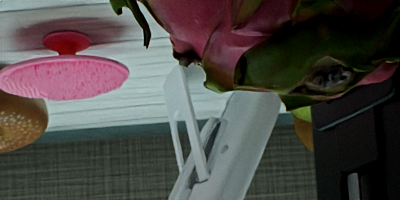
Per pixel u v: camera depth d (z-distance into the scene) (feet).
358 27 0.454
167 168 2.152
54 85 1.149
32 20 1.091
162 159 2.159
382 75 0.473
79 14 1.077
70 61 1.076
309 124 1.461
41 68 1.079
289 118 1.796
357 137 0.846
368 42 0.444
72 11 1.065
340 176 0.891
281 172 2.103
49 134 1.849
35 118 1.343
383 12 0.447
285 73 0.448
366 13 0.441
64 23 1.108
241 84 0.485
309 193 2.081
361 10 0.441
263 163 2.115
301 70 0.435
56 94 1.201
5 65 1.286
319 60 0.427
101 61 1.082
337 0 0.432
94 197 2.167
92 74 1.122
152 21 1.116
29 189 2.200
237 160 1.257
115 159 2.179
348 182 0.887
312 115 0.940
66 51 1.155
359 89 0.835
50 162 2.206
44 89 1.175
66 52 1.155
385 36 0.440
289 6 0.455
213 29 0.527
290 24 0.473
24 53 1.230
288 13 0.461
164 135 2.170
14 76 1.110
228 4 0.497
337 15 0.441
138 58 1.280
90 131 1.837
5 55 1.236
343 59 0.424
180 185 1.313
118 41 1.194
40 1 1.025
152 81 1.416
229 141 1.277
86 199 2.170
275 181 2.101
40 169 2.206
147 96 1.517
